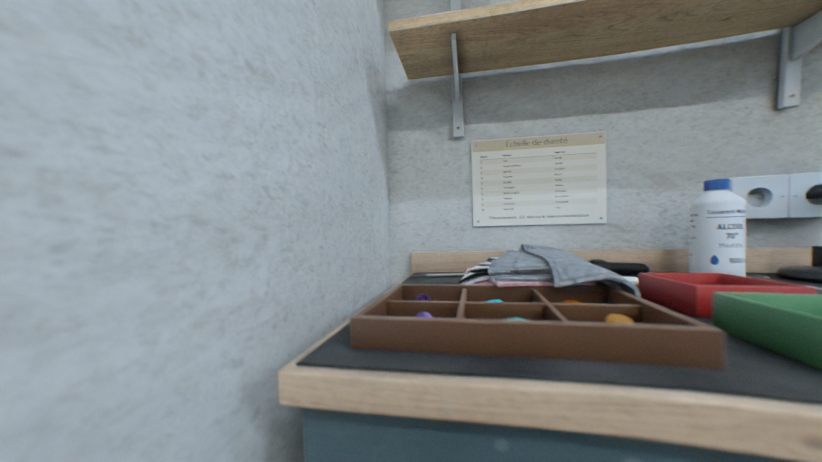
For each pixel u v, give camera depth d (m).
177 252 0.213
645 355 0.219
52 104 0.154
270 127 0.316
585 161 0.697
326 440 0.249
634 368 0.214
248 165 0.284
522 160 0.722
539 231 0.725
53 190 0.153
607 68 0.687
